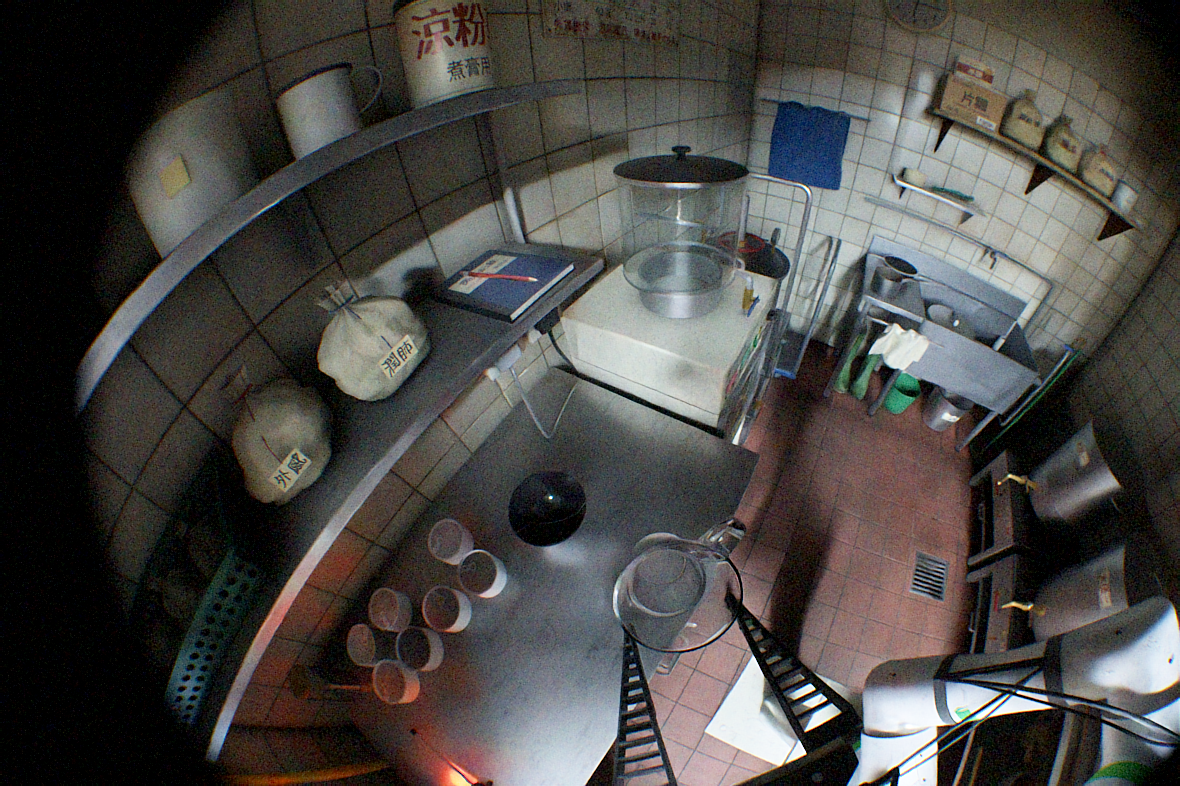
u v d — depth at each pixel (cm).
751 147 154.4
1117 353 93.4
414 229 40.5
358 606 43.7
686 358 66.9
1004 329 142.6
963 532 134.6
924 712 28.8
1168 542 38.0
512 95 25.0
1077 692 12.2
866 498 151.4
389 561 51.7
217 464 16.4
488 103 23.3
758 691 97.7
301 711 24.4
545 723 37.2
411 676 36.4
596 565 56.5
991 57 63.0
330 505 23.5
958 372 133.8
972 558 121.3
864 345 209.3
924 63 83.0
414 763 26.3
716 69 94.2
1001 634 77.2
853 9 78.9
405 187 35.6
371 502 46.9
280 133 15.0
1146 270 66.6
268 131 13.4
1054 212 91.0
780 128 133.6
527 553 57.0
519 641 46.2
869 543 136.4
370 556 47.6
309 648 31.2
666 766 11.4
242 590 12.7
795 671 16.0
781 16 94.7
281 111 10.3
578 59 49.0
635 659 18.0
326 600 36.9
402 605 44.0
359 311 27.4
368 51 18.4
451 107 20.3
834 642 109.2
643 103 73.5
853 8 78.5
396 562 51.8
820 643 109.5
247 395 17.8
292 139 12.8
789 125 131.2
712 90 99.3
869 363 188.0
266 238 19.7
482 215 51.2
